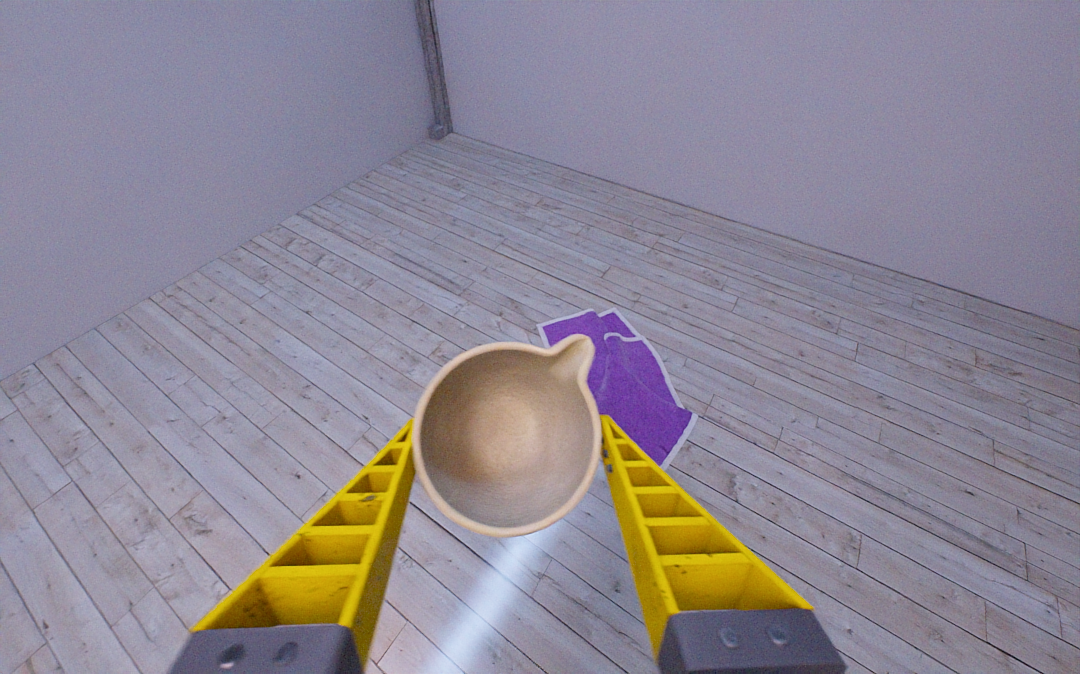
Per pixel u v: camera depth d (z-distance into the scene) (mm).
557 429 224
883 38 561
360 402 572
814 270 733
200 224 732
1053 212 575
